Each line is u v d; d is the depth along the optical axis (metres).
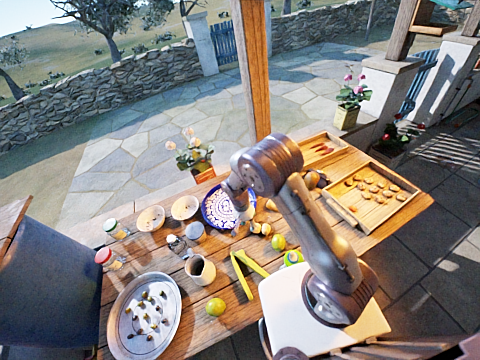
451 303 1.000
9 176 3.342
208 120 3.322
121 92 4.732
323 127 1.545
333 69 4.081
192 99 4.228
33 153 3.896
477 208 1.363
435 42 4.532
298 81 3.894
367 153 1.836
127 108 4.683
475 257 1.132
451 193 1.512
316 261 0.290
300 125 2.691
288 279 0.454
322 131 1.254
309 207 0.279
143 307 0.669
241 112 3.312
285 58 5.329
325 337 0.360
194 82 5.169
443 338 0.205
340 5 5.613
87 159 3.151
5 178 3.320
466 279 1.062
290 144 0.271
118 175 2.626
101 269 0.861
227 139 2.770
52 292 0.607
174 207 0.950
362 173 0.929
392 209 0.762
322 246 0.281
